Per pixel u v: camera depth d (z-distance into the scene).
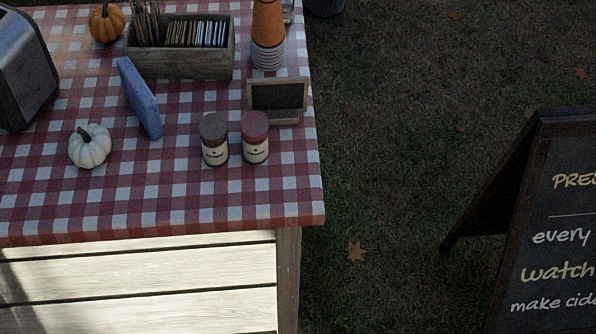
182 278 1.671
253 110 1.064
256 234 1.762
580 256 1.501
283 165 1.085
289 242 1.151
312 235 2.057
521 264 1.497
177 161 1.086
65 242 1.020
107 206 1.024
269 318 1.602
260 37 1.182
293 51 1.275
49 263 1.692
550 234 1.444
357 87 2.501
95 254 1.724
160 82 1.210
